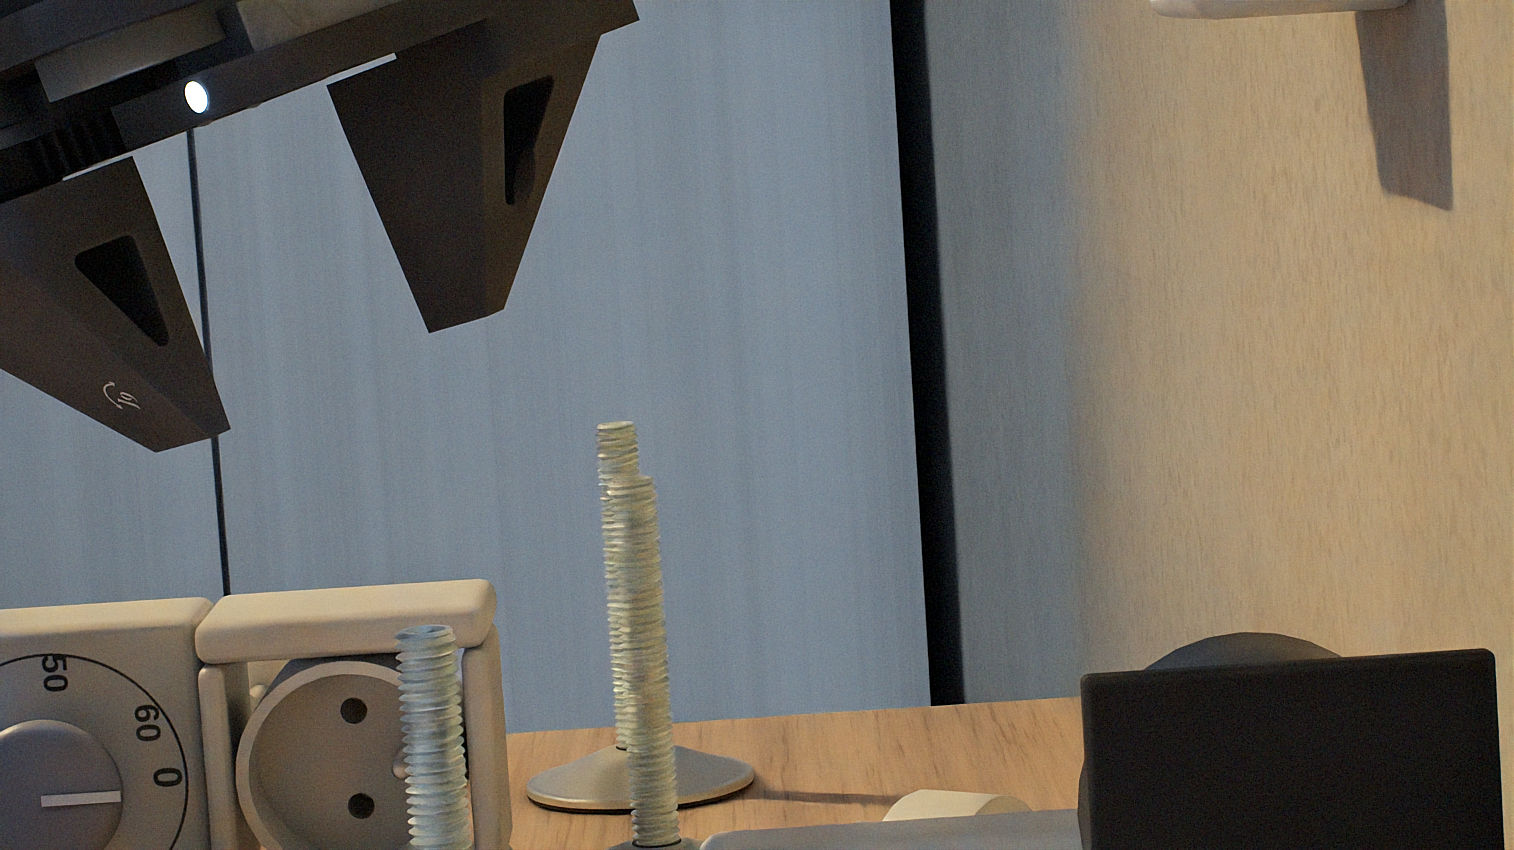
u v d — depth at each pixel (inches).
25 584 85.65
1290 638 18.74
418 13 23.38
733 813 32.07
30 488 85.39
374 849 29.27
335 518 85.58
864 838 22.37
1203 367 38.73
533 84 24.66
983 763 33.46
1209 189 37.35
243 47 22.69
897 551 85.86
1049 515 59.31
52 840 28.36
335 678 29.11
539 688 86.10
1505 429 23.72
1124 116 44.70
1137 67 43.00
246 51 22.69
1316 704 17.24
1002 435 68.66
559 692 86.12
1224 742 17.25
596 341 85.20
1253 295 34.70
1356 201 28.74
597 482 85.57
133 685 28.81
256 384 85.20
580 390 85.33
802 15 84.43
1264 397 34.41
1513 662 23.93
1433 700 17.25
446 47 24.11
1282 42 31.96
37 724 28.30
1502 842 17.31
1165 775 17.26
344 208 84.77
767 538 85.78
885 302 85.20
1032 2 56.41
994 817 22.71
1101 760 17.25
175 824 28.94
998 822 22.57
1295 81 31.38
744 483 85.63
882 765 33.65
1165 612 43.71
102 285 23.33
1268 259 33.60
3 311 22.86
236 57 22.77
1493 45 23.34
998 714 35.63
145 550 85.60
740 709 86.23
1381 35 27.22
